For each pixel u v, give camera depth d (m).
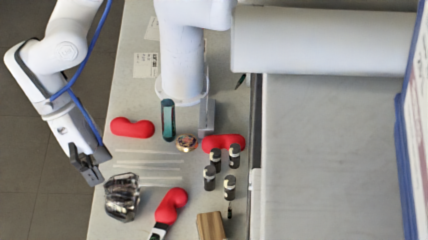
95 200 2.127
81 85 3.569
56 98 1.953
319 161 0.880
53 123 1.964
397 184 0.873
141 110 2.316
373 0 0.992
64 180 3.274
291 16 0.923
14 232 3.116
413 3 0.996
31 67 1.917
